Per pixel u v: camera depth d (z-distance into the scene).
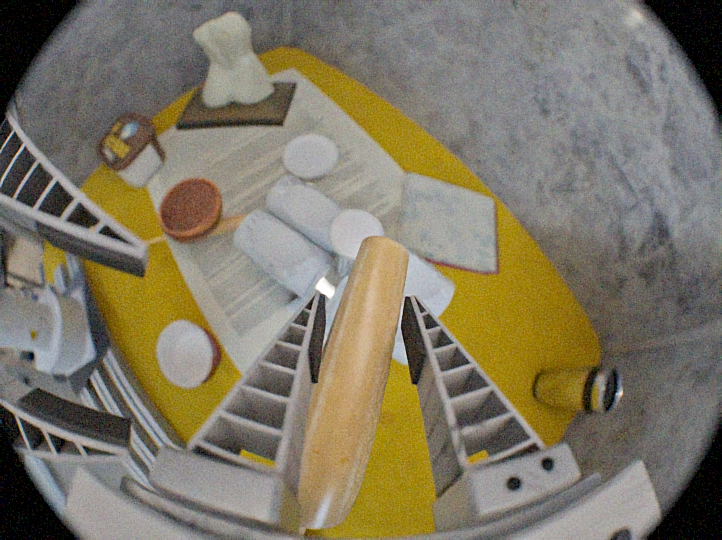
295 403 0.056
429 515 0.317
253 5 0.355
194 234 0.296
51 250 0.300
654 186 0.194
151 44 0.260
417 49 0.360
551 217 0.415
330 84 0.510
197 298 0.357
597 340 0.462
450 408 0.055
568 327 0.452
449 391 0.071
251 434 0.050
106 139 0.299
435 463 0.055
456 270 0.437
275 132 0.452
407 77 0.429
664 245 0.219
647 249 0.257
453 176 0.489
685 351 0.192
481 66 0.308
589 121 0.236
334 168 0.449
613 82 0.158
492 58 0.283
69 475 0.253
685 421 0.106
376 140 0.481
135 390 0.278
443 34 0.301
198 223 0.301
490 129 0.393
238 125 0.440
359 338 0.090
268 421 0.063
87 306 0.277
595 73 0.173
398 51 0.389
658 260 0.241
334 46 0.471
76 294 0.271
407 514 0.314
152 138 0.322
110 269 0.334
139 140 0.310
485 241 0.437
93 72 0.188
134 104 0.349
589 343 0.455
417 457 0.347
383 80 0.475
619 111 0.181
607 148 0.237
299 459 0.055
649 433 0.179
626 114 0.174
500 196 0.487
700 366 0.131
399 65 0.416
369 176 0.456
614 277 0.353
